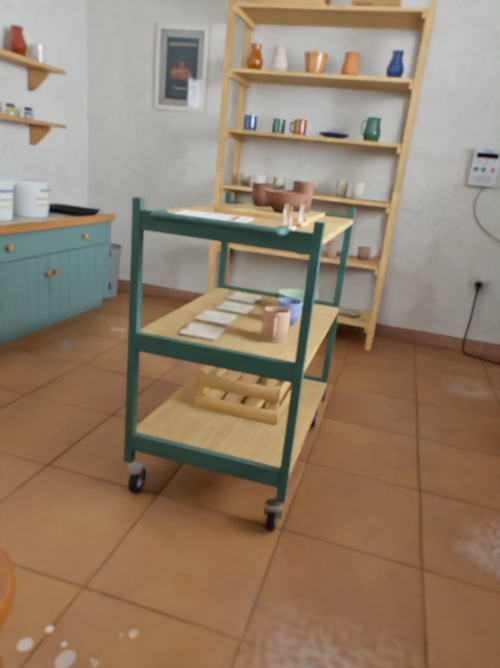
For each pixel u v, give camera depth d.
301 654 1.163
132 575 1.325
